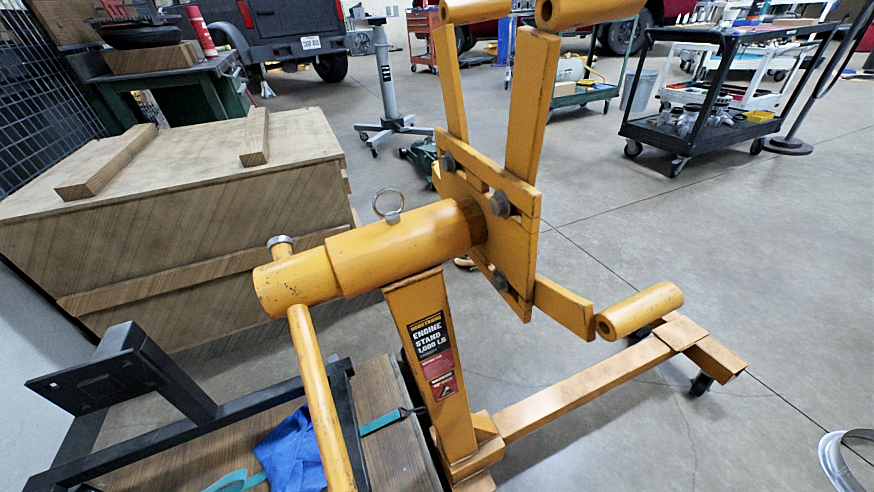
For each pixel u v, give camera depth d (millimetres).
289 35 4586
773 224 1695
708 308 1274
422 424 980
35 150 1483
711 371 935
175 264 974
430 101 4339
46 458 848
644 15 6066
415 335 423
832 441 882
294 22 4566
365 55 9365
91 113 1596
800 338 1144
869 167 2143
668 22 6407
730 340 1154
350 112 4101
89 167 897
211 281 1048
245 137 1043
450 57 336
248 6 4095
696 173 2212
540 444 918
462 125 373
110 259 897
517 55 236
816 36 7274
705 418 949
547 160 2533
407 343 426
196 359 1187
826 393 987
